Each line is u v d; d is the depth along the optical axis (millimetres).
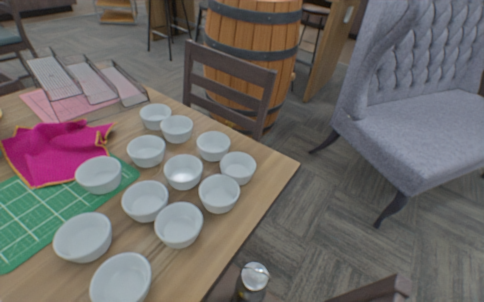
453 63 1616
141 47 2959
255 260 1229
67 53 2641
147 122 706
